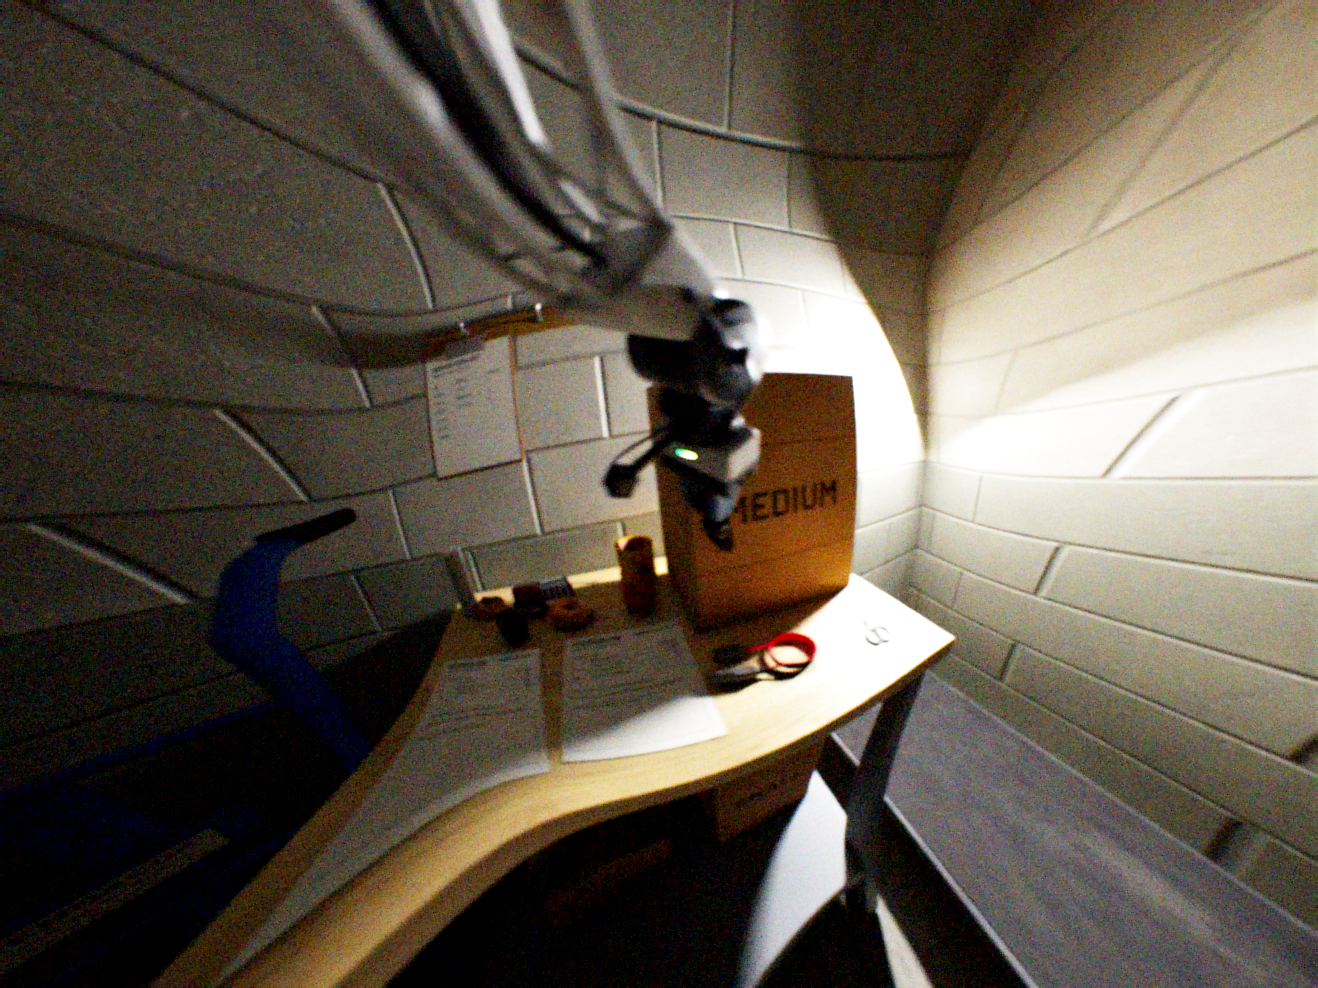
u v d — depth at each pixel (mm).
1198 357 657
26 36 472
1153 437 683
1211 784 777
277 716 711
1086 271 722
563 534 823
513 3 97
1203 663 721
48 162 484
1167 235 676
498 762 316
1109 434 710
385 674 753
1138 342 685
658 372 263
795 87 678
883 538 1173
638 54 582
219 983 249
